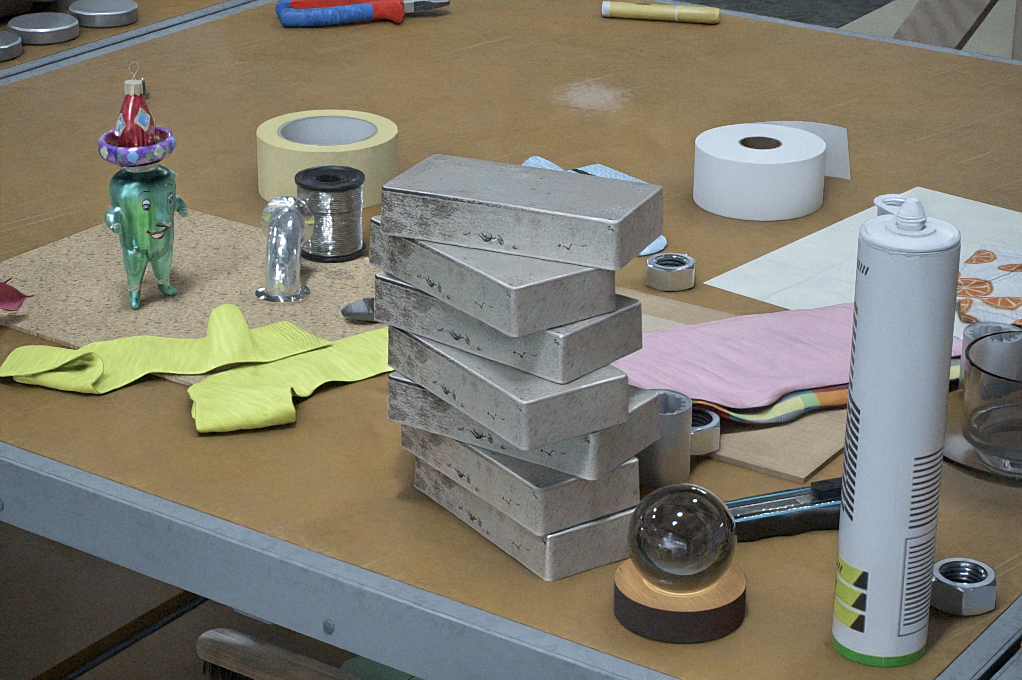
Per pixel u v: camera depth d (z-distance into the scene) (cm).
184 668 248.7
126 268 164.8
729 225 184.0
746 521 133.6
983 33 413.8
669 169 196.8
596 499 130.0
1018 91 218.9
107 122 208.0
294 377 153.9
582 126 207.8
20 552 272.8
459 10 245.2
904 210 113.9
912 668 121.3
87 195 189.6
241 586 134.8
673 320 164.4
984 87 220.0
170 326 163.0
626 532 131.7
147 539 138.3
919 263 112.7
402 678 246.7
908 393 115.3
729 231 182.7
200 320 164.1
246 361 155.5
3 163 197.1
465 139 204.1
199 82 219.8
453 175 132.6
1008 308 164.7
